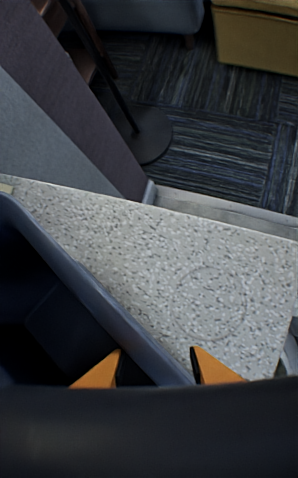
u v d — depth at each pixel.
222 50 1.204
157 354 0.158
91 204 0.337
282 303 0.276
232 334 0.282
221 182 1.240
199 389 0.060
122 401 0.057
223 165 1.250
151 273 0.309
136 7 1.137
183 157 1.295
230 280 0.291
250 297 0.284
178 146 1.309
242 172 1.228
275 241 0.287
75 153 0.714
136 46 1.458
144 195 1.197
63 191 0.348
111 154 0.877
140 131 1.318
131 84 1.419
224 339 0.282
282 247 0.285
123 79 1.435
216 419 0.051
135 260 0.315
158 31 1.263
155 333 0.298
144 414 0.053
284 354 0.949
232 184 1.229
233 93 1.295
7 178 0.370
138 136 1.322
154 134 1.318
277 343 0.270
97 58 0.888
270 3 0.892
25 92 0.515
